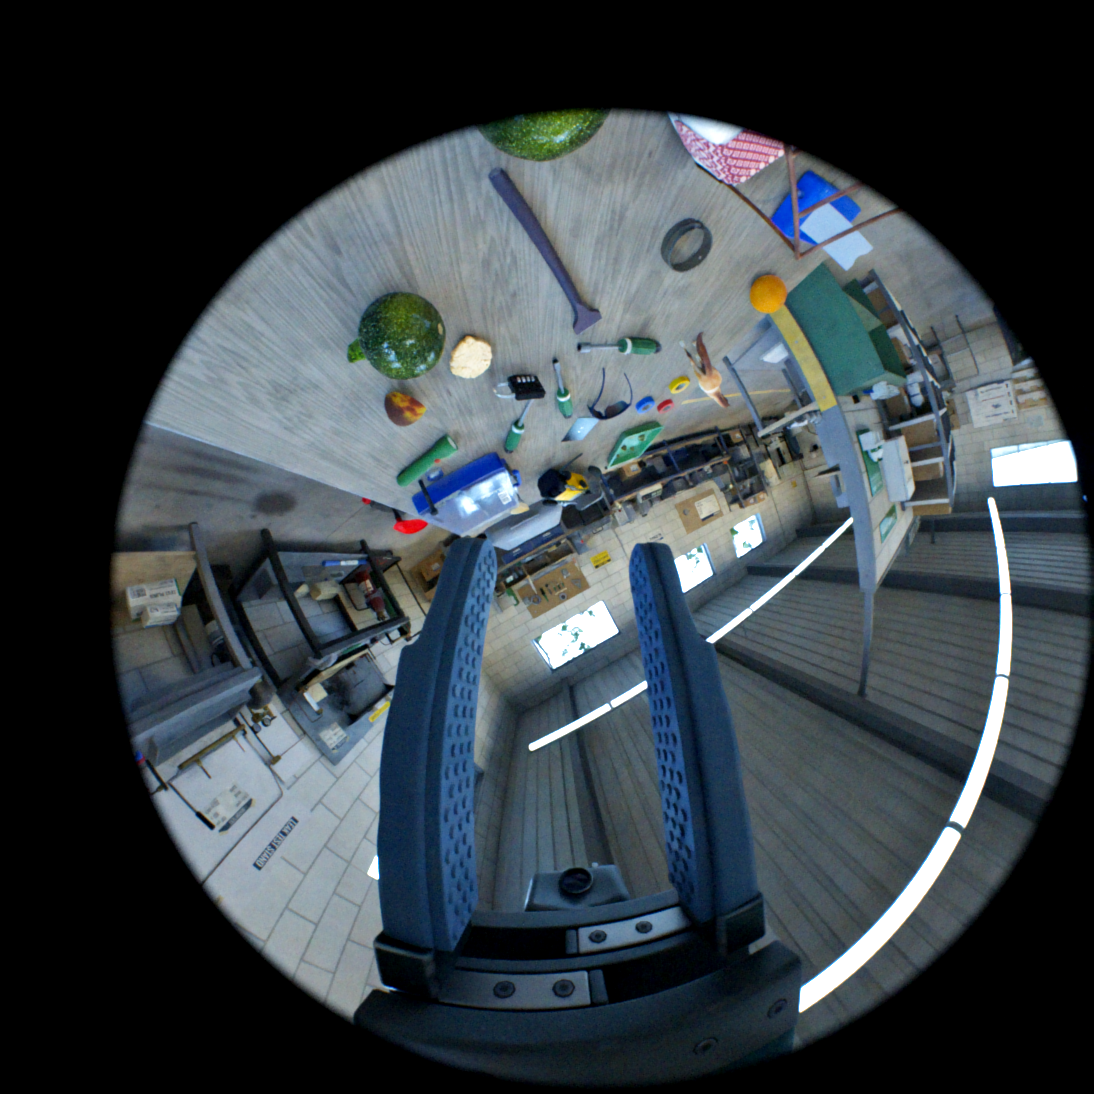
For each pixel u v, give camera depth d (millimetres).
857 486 865
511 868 1358
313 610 1194
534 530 1348
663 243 110
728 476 3664
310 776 648
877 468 874
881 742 950
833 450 1338
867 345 408
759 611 3425
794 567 3542
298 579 849
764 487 4203
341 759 900
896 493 903
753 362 1084
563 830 1648
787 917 467
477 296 128
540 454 626
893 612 1713
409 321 91
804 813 951
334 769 822
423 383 204
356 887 439
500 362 243
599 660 4333
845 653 1819
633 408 577
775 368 1211
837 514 4560
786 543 5128
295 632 972
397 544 1993
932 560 1684
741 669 2577
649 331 280
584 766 2322
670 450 3318
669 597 57
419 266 68
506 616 3802
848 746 1114
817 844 730
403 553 2295
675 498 4187
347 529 1196
